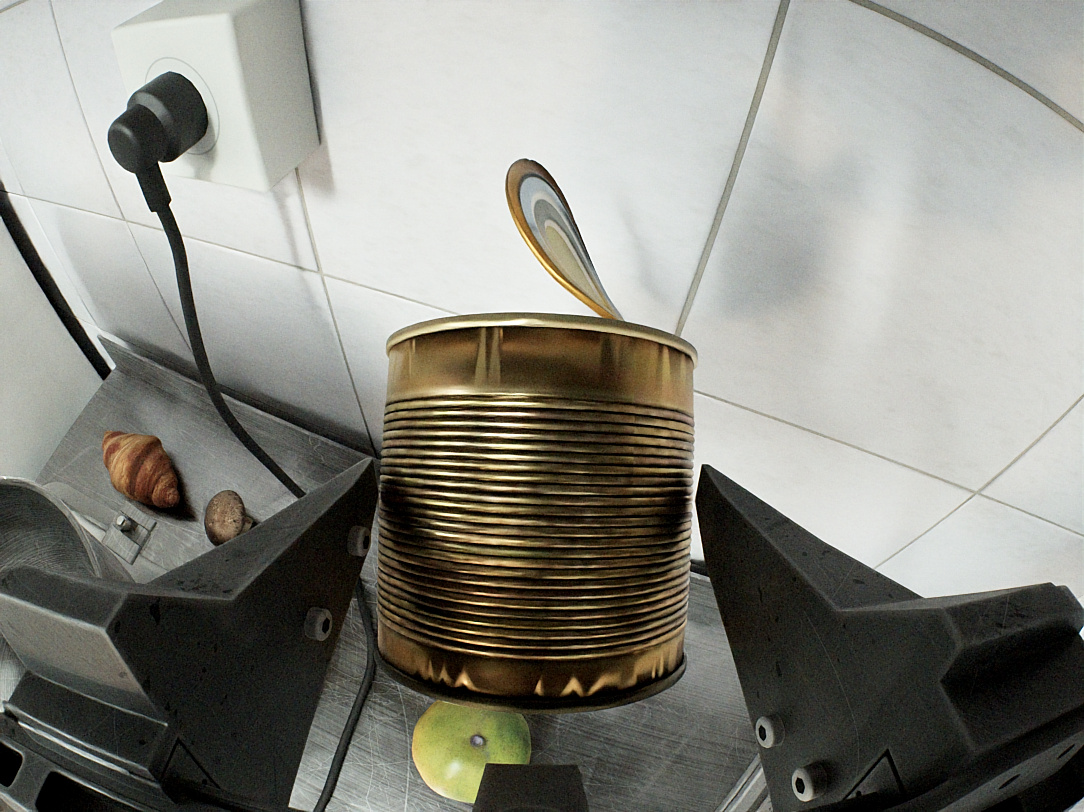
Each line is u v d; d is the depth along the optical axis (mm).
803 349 238
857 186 171
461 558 105
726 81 162
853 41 133
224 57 164
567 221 154
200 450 483
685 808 342
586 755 366
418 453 113
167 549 424
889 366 225
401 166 237
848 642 67
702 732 378
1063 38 93
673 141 187
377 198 256
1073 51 93
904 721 52
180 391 497
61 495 307
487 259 265
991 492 254
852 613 66
